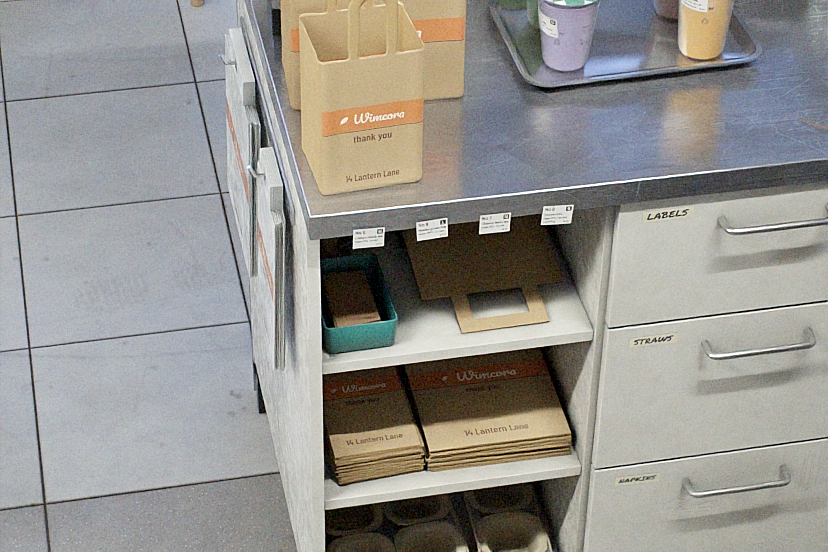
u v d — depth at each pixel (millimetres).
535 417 3050
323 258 2978
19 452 3549
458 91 2799
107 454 3549
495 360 3146
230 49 3083
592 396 2939
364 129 2585
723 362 2922
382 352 2825
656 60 2881
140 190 4132
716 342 2894
